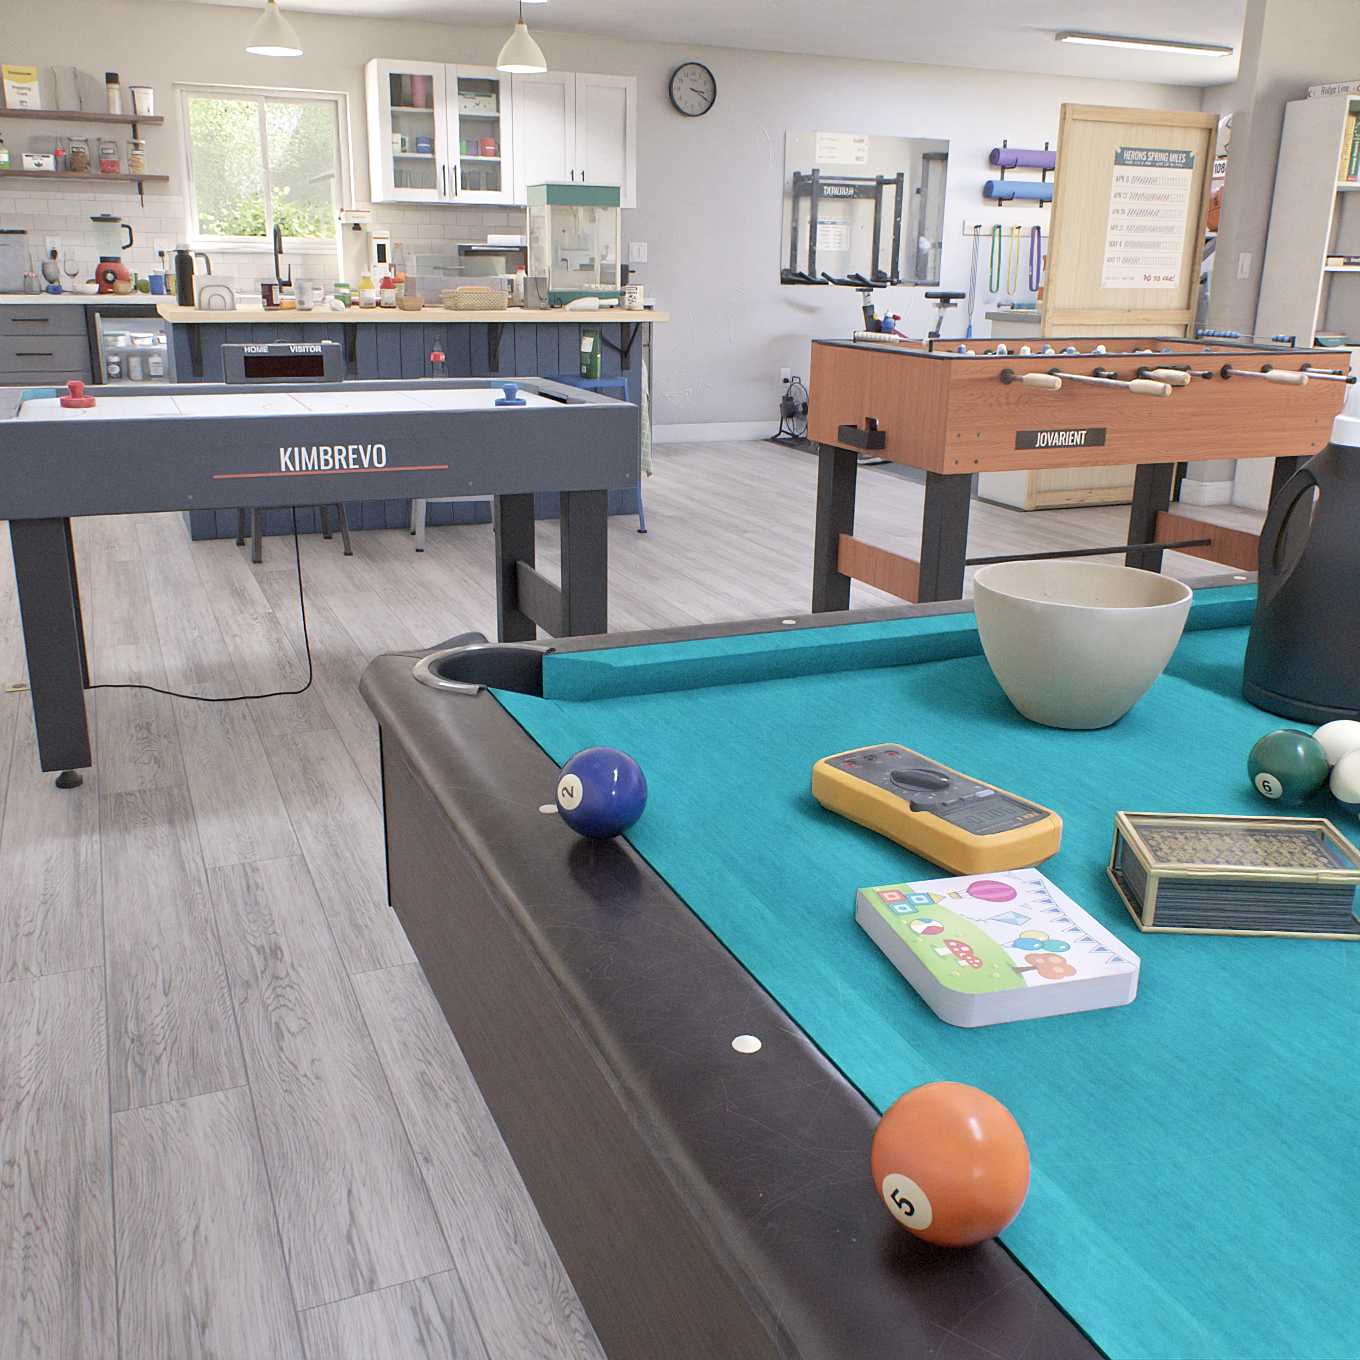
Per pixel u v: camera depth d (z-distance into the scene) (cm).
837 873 87.4
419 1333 147.0
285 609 443.6
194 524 543.8
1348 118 592.5
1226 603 145.2
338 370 355.5
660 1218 62.0
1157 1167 59.4
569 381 546.5
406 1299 151.8
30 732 327.1
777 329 866.9
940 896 79.8
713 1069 59.2
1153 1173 59.0
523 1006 81.5
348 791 294.6
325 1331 147.1
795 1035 61.8
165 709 345.1
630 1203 66.0
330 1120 182.8
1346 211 642.2
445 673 117.9
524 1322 148.8
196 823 276.8
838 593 423.5
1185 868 79.2
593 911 73.3
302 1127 181.3
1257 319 643.8
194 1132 179.8
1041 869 88.5
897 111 857.5
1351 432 111.5
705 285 839.3
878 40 769.6
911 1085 58.2
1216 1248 54.6
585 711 117.8
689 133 808.5
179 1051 198.0
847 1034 61.9
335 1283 153.9
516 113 734.2
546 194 577.1
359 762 311.5
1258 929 80.2
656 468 754.6
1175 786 103.1
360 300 551.3
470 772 93.2
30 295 640.2
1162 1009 72.1
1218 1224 56.0
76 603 339.1
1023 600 109.6
